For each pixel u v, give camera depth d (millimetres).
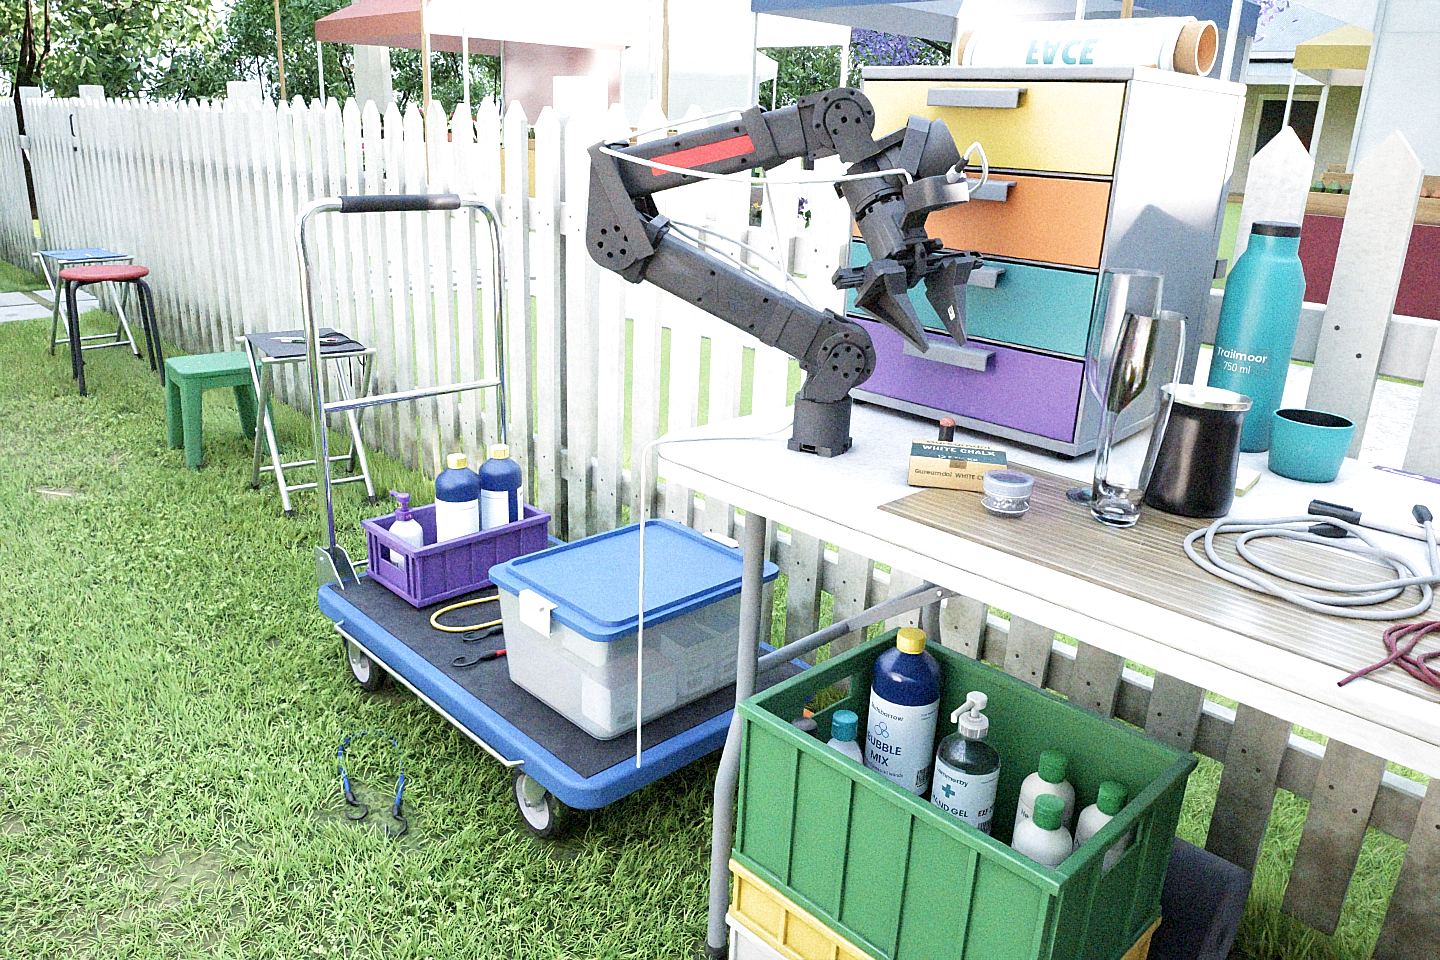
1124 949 1099
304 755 1749
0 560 2439
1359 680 676
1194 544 892
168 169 4080
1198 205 1155
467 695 1623
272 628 2200
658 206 2059
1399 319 1202
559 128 2261
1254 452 1179
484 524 2016
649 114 2023
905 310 972
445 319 2740
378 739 1826
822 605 2414
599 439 2351
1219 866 1308
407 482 3004
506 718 1562
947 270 1006
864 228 1016
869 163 1015
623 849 1565
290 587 2373
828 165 1735
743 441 1139
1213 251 1216
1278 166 1245
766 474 1034
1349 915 1482
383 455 3211
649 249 1031
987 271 1107
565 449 2516
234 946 1350
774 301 1057
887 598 1854
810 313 1063
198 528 2674
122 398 3792
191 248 4095
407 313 2899
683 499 2179
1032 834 1085
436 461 2945
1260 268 1122
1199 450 940
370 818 1619
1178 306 1187
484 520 2013
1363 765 1307
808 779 1118
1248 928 1452
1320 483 1079
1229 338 1157
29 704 1877
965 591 875
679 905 1467
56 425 3513
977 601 1692
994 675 1253
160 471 3110
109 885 1441
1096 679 1562
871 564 1854
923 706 1257
